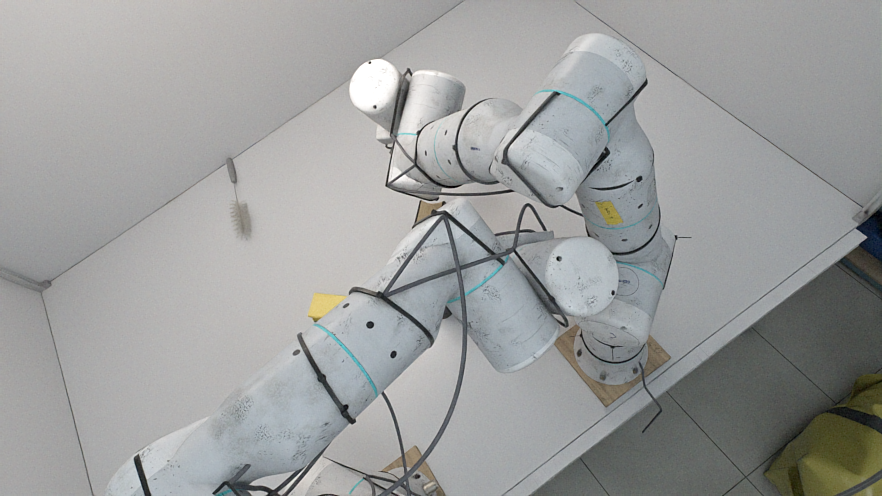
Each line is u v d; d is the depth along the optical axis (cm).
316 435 51.0
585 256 63.9
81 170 150.9
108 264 169.0
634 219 71.6
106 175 156.0
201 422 53.2
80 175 151.7
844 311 195.3
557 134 55.1
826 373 188.4
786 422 184.9
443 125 74.2
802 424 183.6
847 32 101.5
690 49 139.5
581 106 55.9
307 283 149.4
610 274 64.8
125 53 135.4
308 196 162.4
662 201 135.5
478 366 128.4
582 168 56.7
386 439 126.1
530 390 123.3
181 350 149.5
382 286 57.6
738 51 126.3
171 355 149.6
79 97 136.9
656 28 145.7
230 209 167.2
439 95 90.5
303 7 152.6
